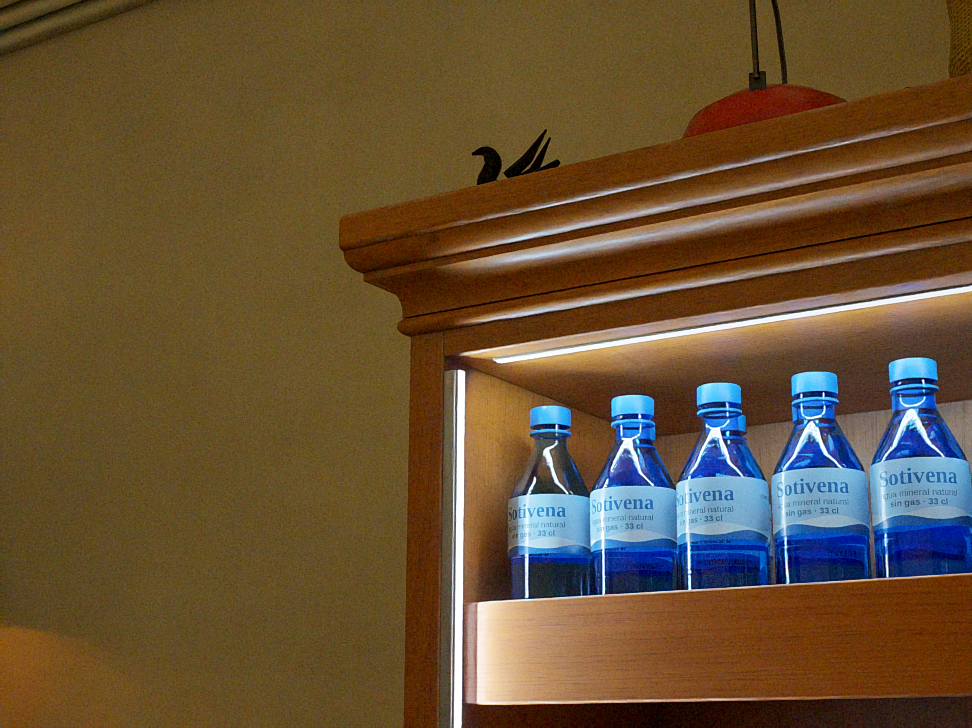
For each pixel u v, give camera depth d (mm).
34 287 1907
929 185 915
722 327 1009
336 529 1565
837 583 921
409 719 1048
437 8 1642
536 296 1060
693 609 969
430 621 1056
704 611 964
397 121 1638
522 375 1149
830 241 950
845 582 919
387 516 1533
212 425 1691
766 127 951
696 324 1011
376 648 1506
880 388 1182
